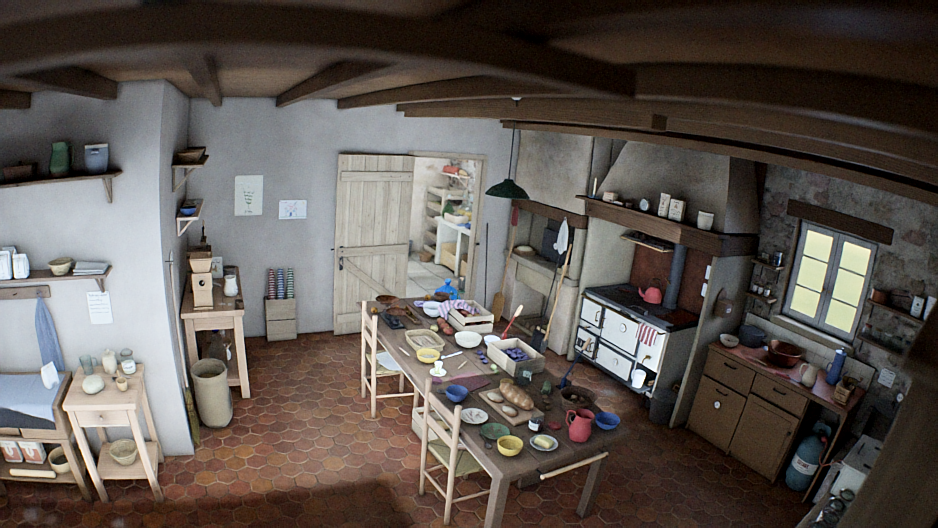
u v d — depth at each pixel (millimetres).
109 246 2343
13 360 2082
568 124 4593
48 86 1116
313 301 5239
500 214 6066
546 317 6423
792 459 3010
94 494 2196
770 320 3700
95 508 2085
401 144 5210
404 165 5214
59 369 2247
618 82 922
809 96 867
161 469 2678
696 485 3135
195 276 3387
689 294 4580
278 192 4723
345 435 3547
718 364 3620
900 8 243
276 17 599
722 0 436
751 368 3312
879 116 706
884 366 2657
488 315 3869
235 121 4291
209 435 3203
